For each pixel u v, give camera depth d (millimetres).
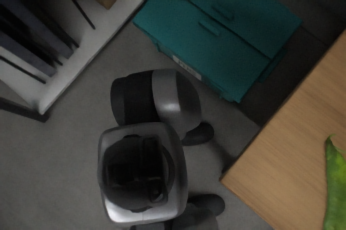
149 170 448
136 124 508
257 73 1051
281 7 1076
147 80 572
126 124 551
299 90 364
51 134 1295
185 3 1096
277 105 1264
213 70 1060
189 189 1239
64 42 1258
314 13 1304
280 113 361
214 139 1259
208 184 1238
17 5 885
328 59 367
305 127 358
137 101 560
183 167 513
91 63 1326
